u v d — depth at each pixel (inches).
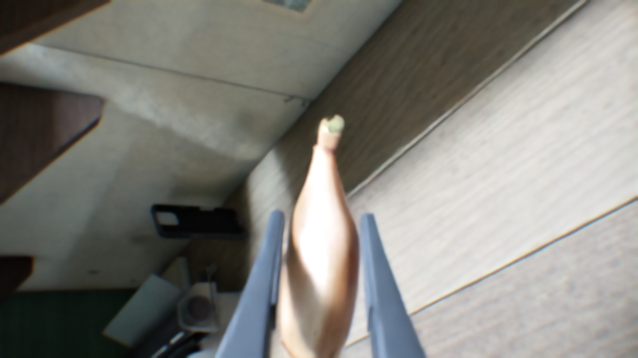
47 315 46.19
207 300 29.31
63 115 25.40
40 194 33.64
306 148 31.94
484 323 20.76
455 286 22.08
